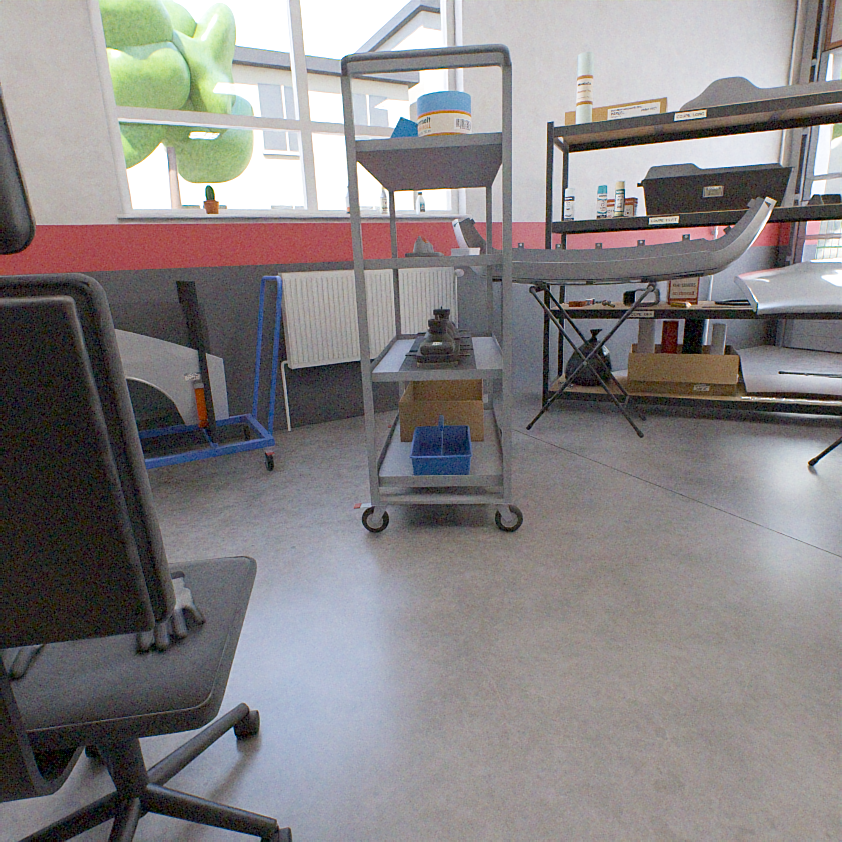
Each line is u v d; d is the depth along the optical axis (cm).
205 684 79.4
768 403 327.5
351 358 363.5
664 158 475.0
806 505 226.8
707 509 227.2
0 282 52.8
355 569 193.5
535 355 454.2
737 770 112.4
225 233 321.9
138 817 97.3
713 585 175.3
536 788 110.5
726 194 315.5
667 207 329.2
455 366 212.2
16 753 64.5
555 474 270.6
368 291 358.2
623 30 425.1
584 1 402.9
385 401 396.9
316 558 201.9
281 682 141.9
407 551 204.2
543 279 320.0
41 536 59.1
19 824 107.1
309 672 145.1
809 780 109.5
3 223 49.7
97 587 62.2
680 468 271.5
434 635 157.5
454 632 158.4
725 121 331.9
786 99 286.6
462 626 160.9
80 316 54.6
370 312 362.0
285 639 158.4
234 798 111.0
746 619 158.5
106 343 56.2
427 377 201.1
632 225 331.2
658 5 436.0
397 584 183.4
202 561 112.3
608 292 477.9
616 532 211.6
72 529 59.3
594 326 478.8
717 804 105.6
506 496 208.9
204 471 294.5
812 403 319.9
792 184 560.0
